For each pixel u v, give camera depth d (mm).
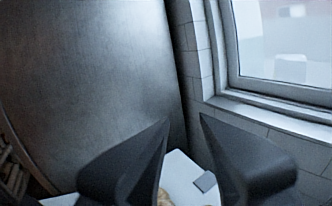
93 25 345
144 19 425
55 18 282
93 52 356
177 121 551
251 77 405
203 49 443
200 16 421
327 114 165
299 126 206
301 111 228
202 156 577
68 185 322
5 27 192
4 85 209
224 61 466
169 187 297
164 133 89
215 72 478
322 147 129
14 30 214
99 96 379
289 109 258
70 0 295
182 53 508
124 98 422
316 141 146
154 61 464
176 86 525
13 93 229
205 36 442
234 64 447
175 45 532
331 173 87
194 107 536
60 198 226
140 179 63
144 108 464
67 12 298
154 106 484
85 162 362
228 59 464
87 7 326
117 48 393
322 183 100
